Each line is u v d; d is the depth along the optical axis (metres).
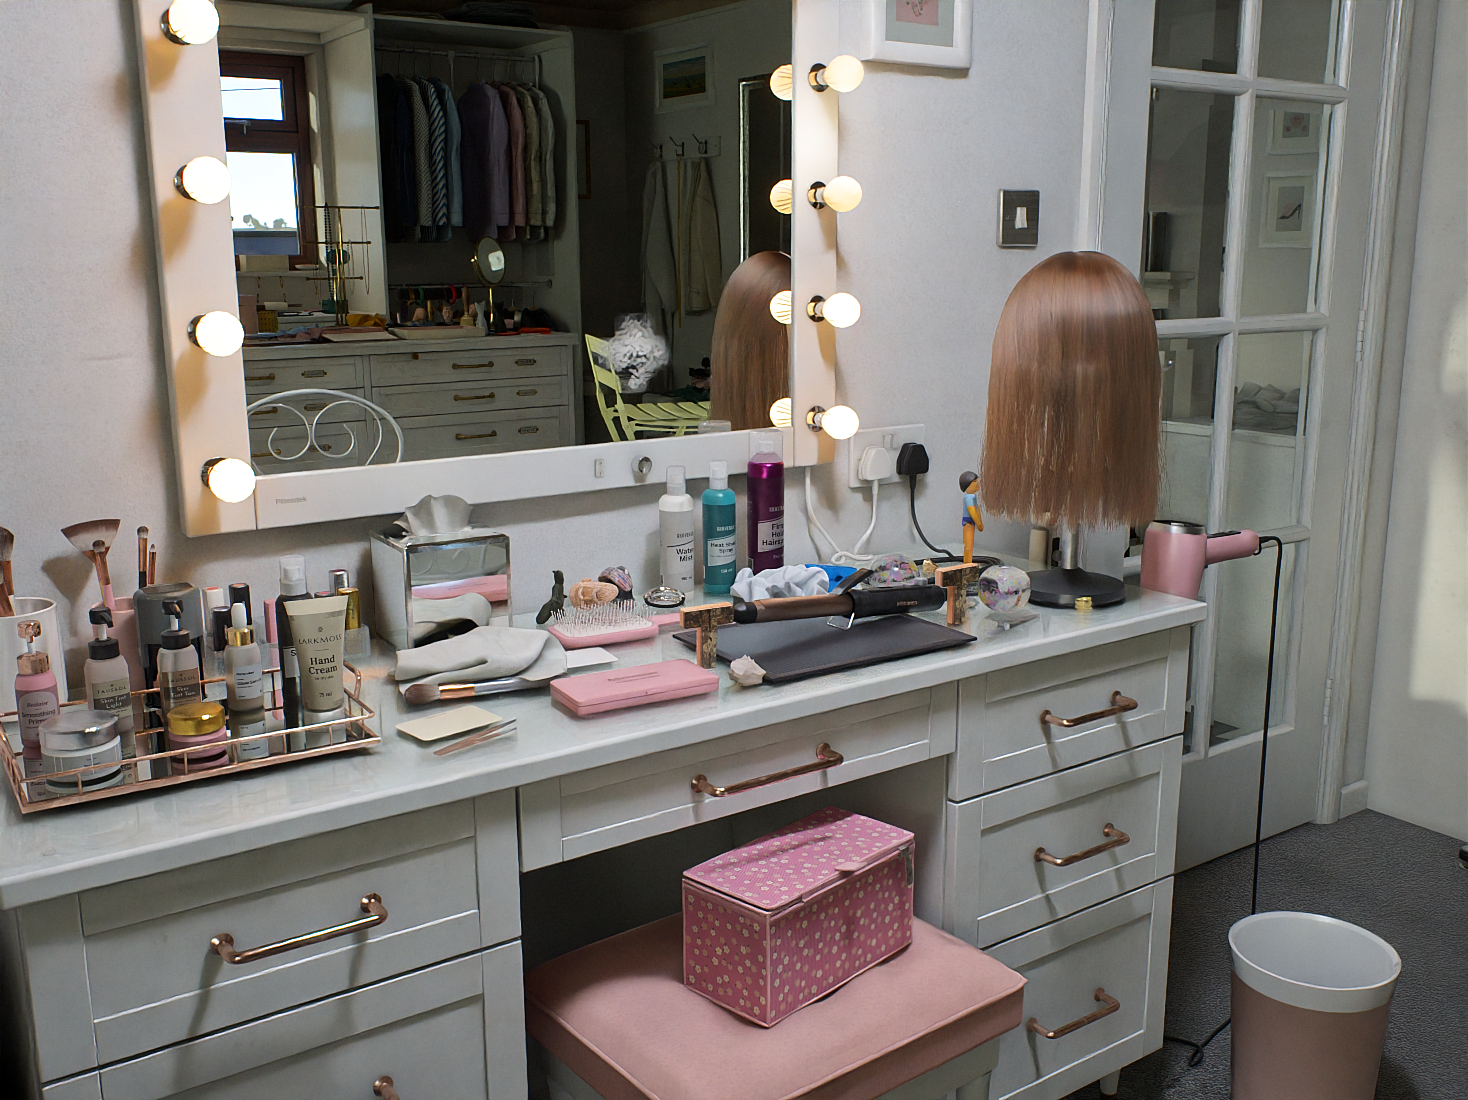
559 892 1.909
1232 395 2.571
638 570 1.892
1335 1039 1.831
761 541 1.876
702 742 1.412
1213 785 2.752
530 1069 1.932
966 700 1.623
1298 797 2.936
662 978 1.480
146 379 1.492
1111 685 1.775
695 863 2.037
